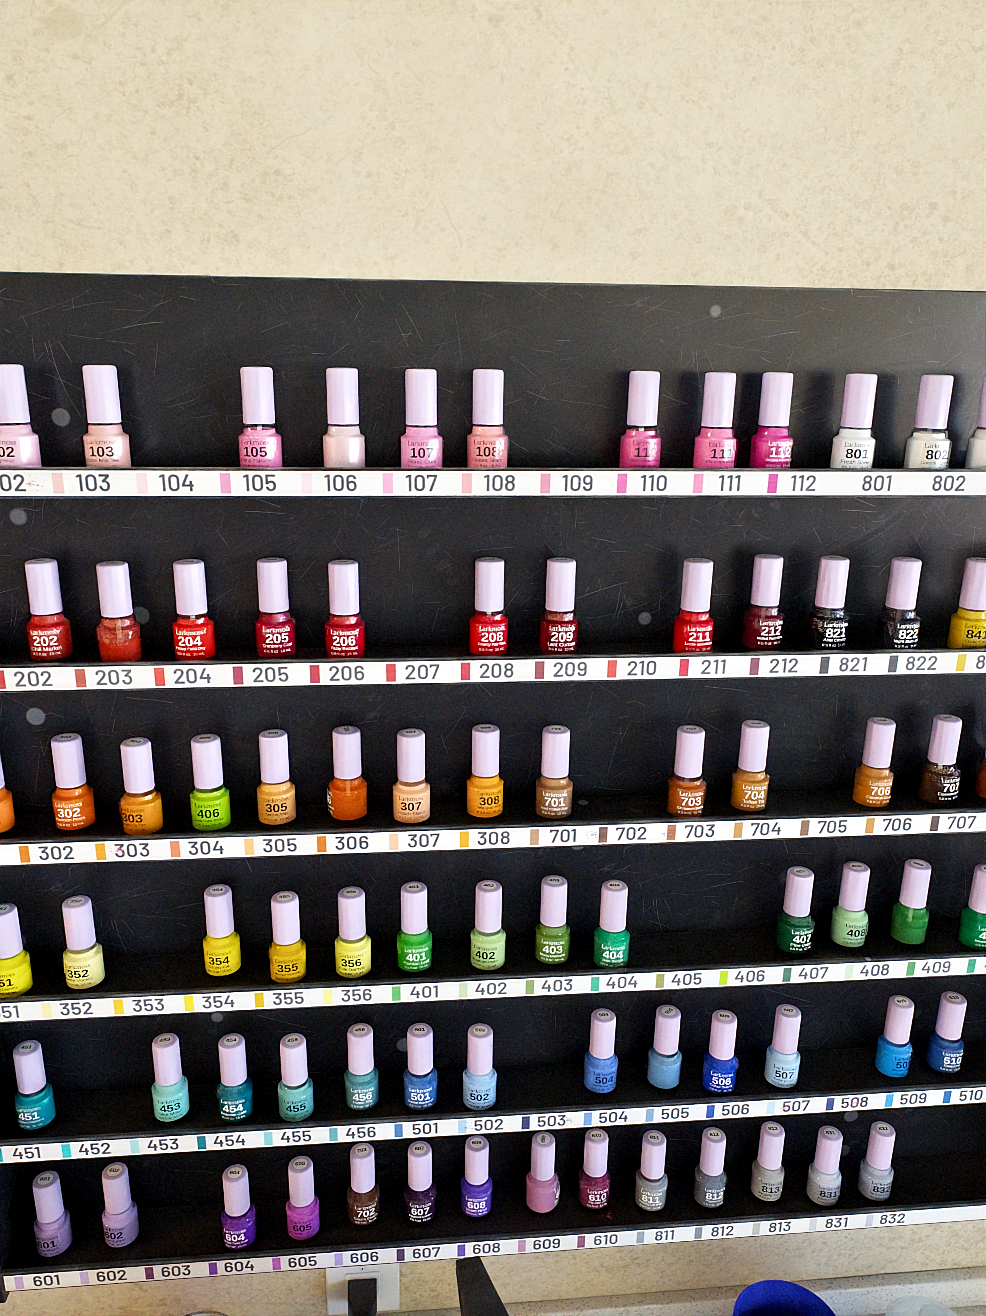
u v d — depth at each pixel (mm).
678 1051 874
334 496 660
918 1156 974
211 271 680
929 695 823
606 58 664
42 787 774
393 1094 861
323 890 824
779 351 727
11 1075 849
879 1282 1014
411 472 659
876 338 731
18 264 667
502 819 781
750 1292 915
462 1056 887
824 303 720
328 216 676
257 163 663
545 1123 832
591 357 716
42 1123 813
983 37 682
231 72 645
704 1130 905
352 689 774
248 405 663
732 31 666
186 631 703
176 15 633
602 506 749
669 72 670
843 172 700
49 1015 756
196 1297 948
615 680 718
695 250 706
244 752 781
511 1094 863
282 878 817
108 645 697
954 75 687
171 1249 863
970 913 844
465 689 783
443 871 829
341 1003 777
